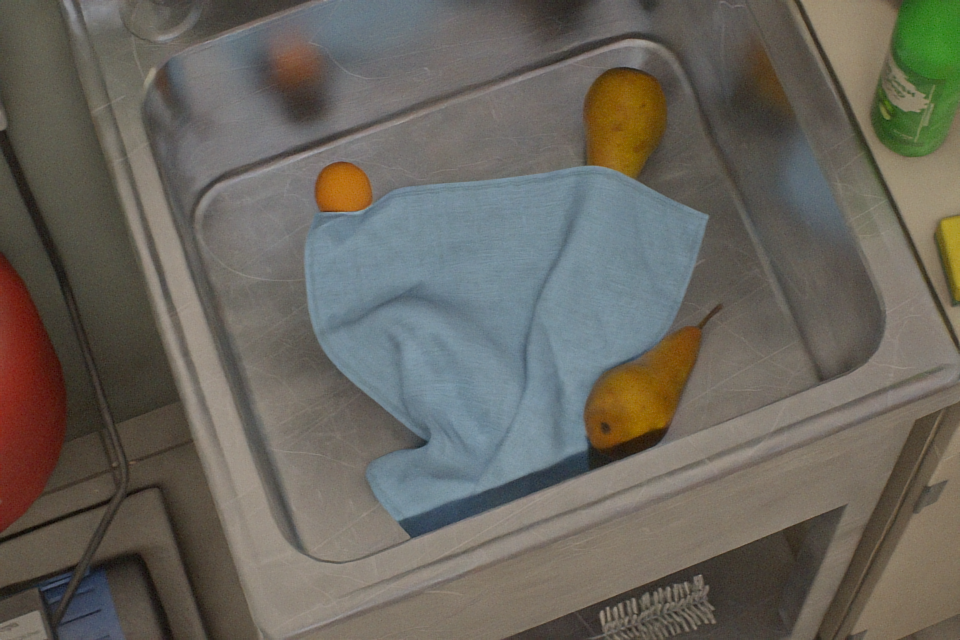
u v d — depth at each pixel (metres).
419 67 1.908
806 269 1.814
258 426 1.851
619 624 2.260
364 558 1.599
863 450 1.720
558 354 1.862
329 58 1.847
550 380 1.840
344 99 1.907
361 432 1.851
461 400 1.827
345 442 1.848
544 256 1.906
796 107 1.732
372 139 1.954
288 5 1.773
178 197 1.859
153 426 2.602
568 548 1.627
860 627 2.267
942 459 1.816
